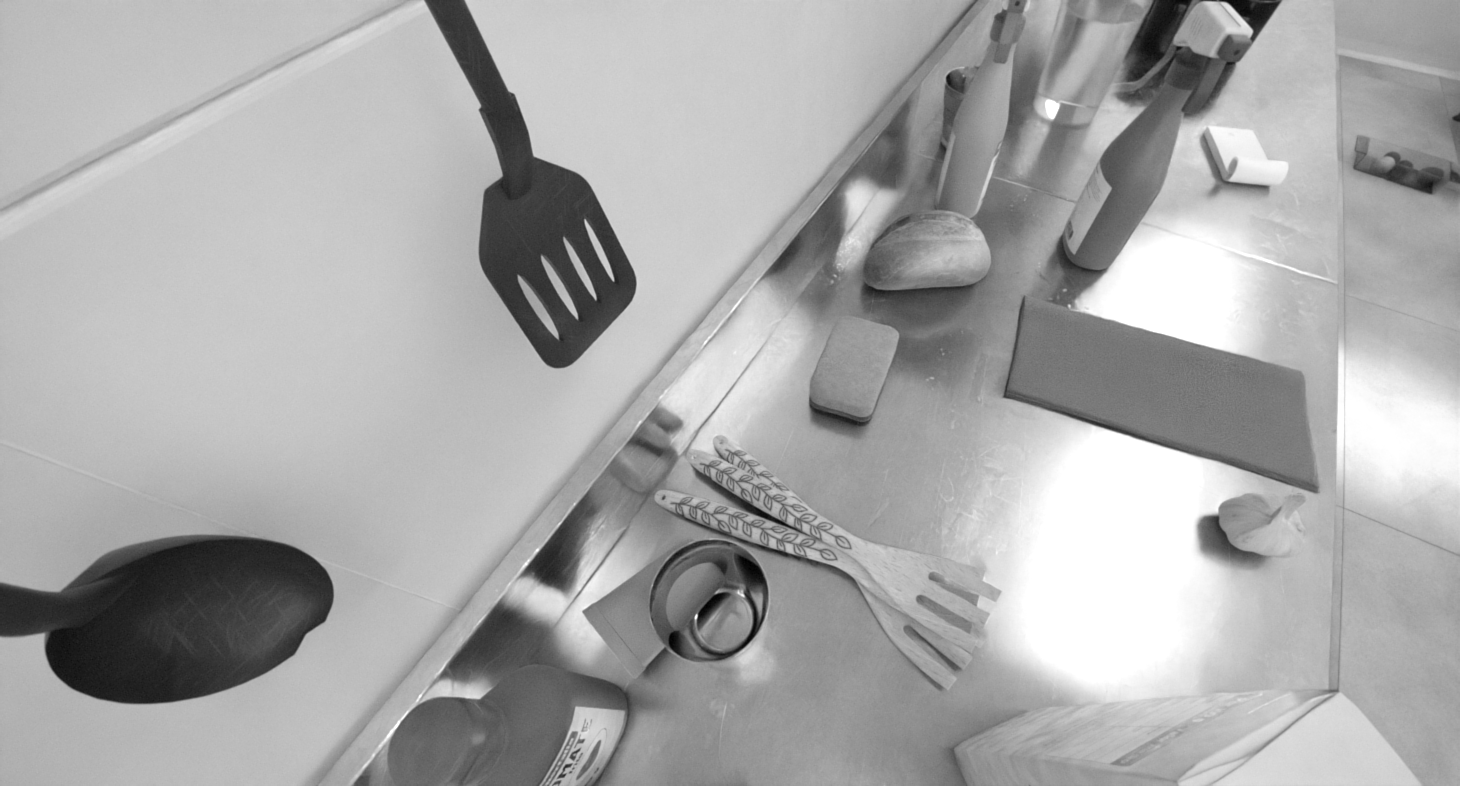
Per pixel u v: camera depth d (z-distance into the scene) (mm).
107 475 171
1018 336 577
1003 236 671
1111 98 839
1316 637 407
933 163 760
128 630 175
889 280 588
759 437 529
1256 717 168
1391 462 1392
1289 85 846
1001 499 483
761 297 531
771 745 388
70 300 148
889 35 599
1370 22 2456
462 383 288
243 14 155
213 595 198
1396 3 2367
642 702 407
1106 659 408
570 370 364
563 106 270
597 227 274
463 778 225
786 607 441
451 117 223
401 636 325
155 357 170
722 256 482
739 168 443
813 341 592
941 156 768
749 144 441
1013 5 467
